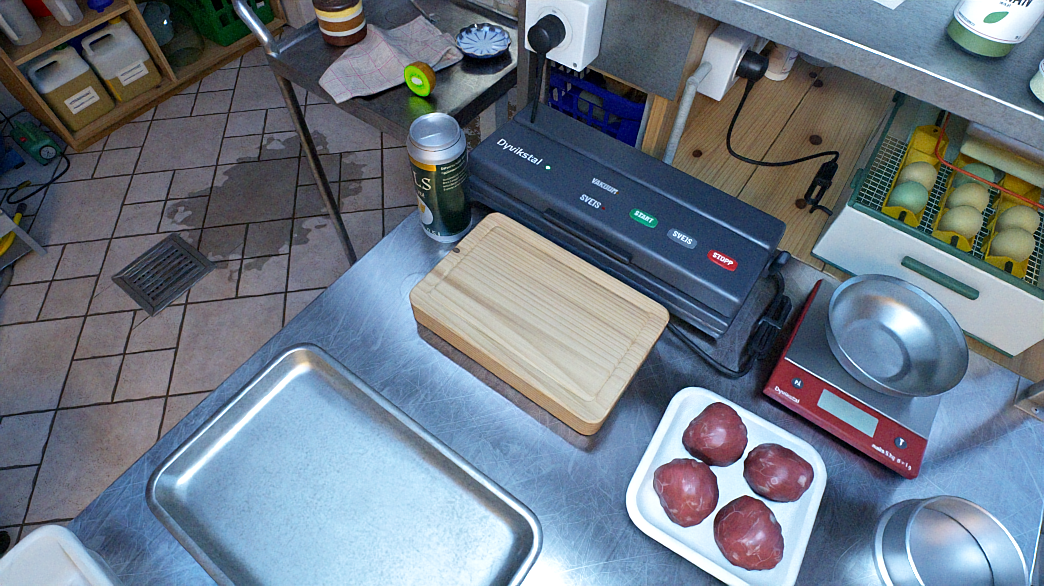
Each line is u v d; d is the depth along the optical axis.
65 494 1.347
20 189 1.927
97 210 1.882
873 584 0.496
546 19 0.608
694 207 0.645
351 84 0.896
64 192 1.928
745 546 0.471
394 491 0.536
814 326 0.627
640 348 0.586
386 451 0.558
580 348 0.584
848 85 0.961
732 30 0.704
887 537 0.504
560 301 0.617
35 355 1.562
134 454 1.410
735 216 0.639
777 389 0.586
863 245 0.672
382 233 1.848
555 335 0.592
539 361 0.575
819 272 0.700
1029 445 0.573
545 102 1.120
